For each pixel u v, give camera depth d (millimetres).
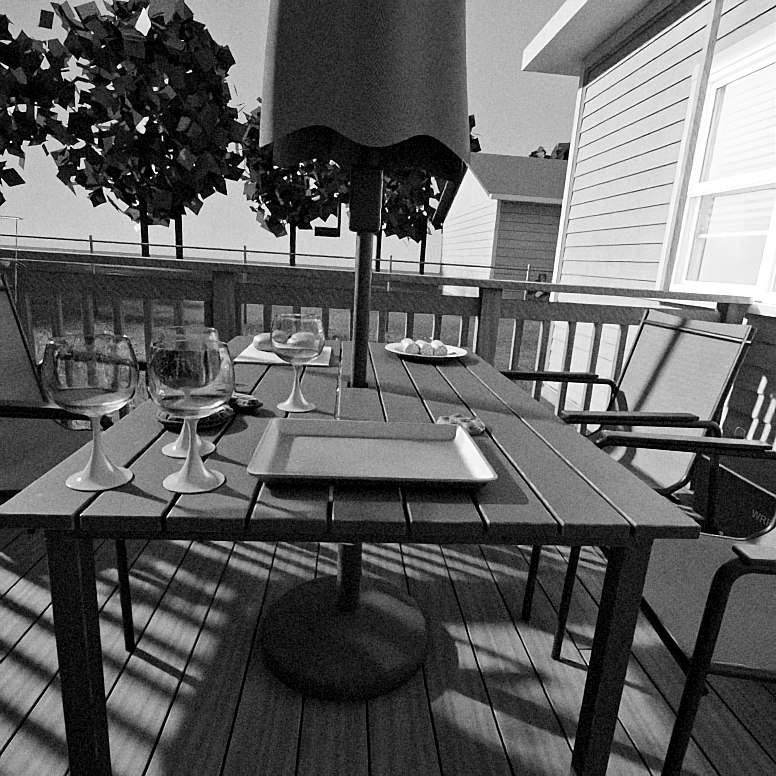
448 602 1673
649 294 2391
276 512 647
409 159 1363
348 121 982
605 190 4003
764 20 2511
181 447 806
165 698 1251
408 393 1268
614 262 3833
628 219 3655
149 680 1300
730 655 884
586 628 1595
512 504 712
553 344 4875
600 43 4146
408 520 674
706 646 802
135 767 1082
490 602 1688
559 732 1230
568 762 1157
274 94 1016
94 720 741
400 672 1320
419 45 992
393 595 1584
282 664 1315
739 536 1737
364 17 946
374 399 1194
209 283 2267
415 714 1252
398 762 1130
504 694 1329
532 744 1195
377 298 2343
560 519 680
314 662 1310
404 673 1328
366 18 945
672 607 1012
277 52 1002
